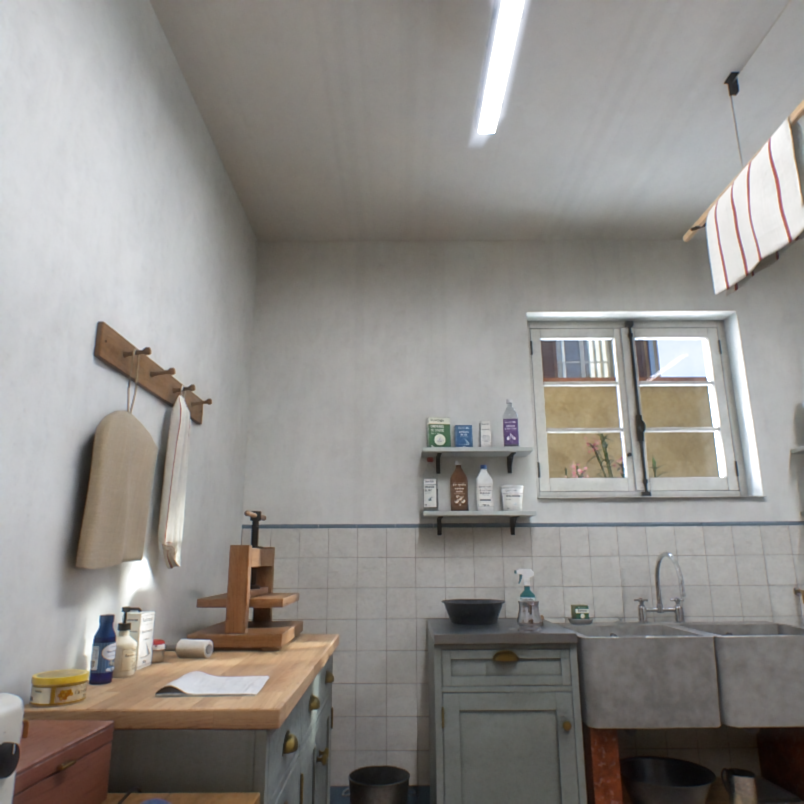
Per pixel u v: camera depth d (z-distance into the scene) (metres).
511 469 3.330
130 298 1.923
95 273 1.701
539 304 3.577
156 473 2.122
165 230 2.215
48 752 1.011
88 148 1.665
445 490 3.315
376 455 3.361
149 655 1.806
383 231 3.567
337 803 2.947
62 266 1.534
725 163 2.963
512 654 2.522
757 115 2.639
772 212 1.820
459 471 3.222
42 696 1.307
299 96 2.518
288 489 3.316
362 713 3.043
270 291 3.596
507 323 3.548
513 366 3.485
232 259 3.108
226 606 2.111
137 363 1.844
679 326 3.695
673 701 2.479
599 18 2.159
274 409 3.424
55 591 1.495
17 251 1.352
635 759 2.824
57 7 1.514
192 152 2.509
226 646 2.075
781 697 2.482
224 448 2.949
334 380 3.465
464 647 2.541
